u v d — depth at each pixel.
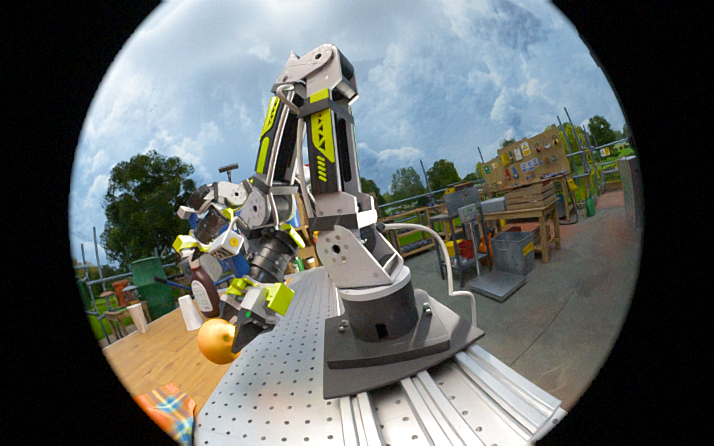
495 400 0.075
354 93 0.236
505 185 3.688
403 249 3.521
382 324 0.204
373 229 0.252
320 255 0.223
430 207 3.773
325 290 0.583
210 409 0.105
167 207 15.415
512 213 1.725
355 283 0.206
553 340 0.523
